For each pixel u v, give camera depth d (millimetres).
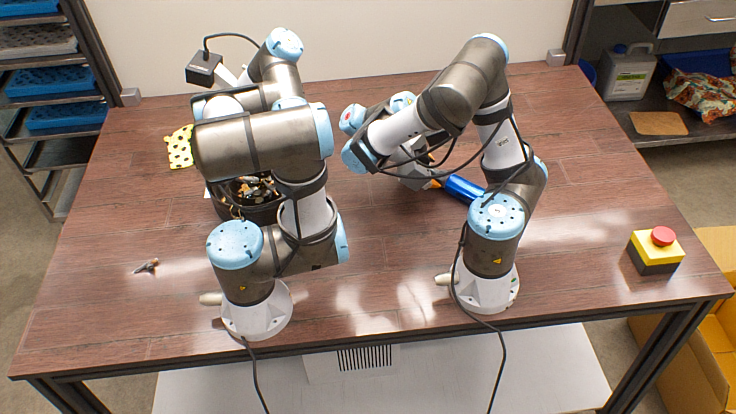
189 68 945
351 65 1479
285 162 692
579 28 1437
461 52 819
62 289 1039
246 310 903
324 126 680
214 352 934
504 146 886
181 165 1274
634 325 1842
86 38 1311
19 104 1769
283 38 896
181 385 1547
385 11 1376
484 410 1463
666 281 998
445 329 961
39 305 1015
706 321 1869
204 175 673
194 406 1502
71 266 1077
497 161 905
